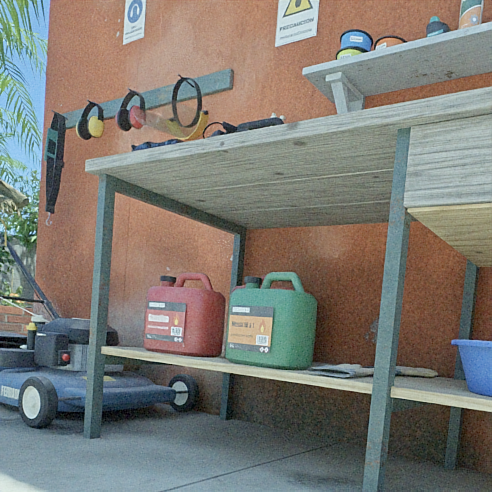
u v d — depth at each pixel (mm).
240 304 1212
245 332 1198
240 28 1986
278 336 1147
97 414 1460
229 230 1862
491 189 842
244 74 1977
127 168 1335
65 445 1352
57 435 1457
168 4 2200
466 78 1520
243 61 1979
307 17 1814
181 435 1617
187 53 2141
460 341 953
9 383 1687
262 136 1069
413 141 914
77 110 2517
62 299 2640
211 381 2083
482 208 874
